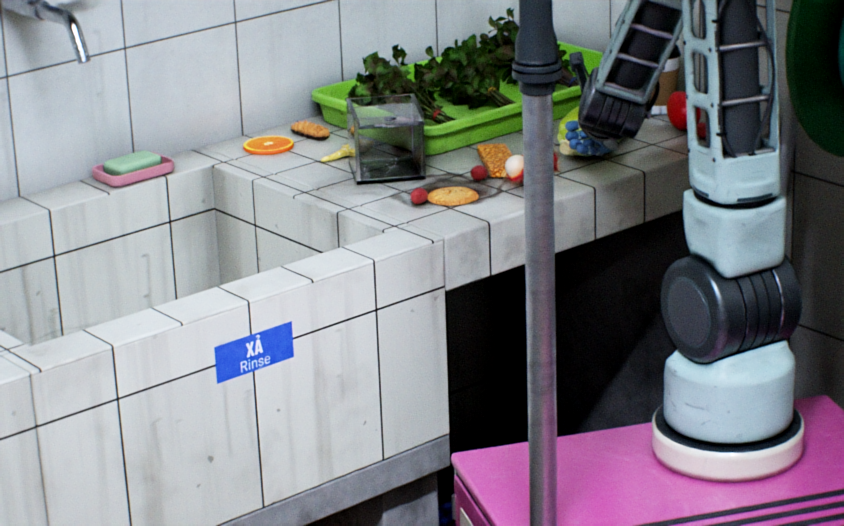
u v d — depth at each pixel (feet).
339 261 8.865
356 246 9.027
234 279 10.280
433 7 11.217
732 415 8.165
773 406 8.204
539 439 7.592
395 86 10.478
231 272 10.285
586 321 11.517
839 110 8.954
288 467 8.859
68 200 9.745
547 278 7.367
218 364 8.461
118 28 9.951
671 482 8.249
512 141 10.340
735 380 8.117
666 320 8.322
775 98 7.913
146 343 8.199
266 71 10.600
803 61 8.706
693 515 7.968
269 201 9.855
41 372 7.910
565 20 11.495
